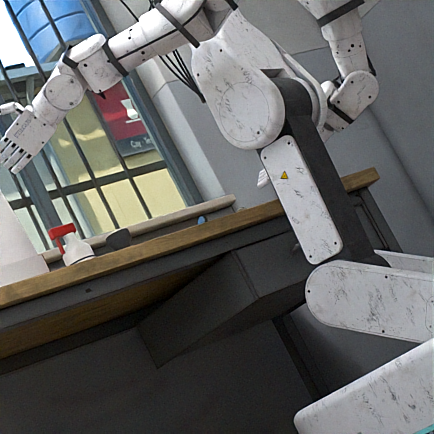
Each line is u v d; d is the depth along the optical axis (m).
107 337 2.992
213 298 2.732
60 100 2.352
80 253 2.955
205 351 3.211
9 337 2.632
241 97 2.400
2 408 2.867
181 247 2.573
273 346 3.318
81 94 2.340
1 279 2.426
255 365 3.257
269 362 3.283
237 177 3.598
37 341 2.833
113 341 3.105
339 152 3.850
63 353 2.914
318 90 2.486
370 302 2.225
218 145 3.633
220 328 2.852
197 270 2.929
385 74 3.943
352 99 2.560
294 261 2.714
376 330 2.218
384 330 2.206
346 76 2.569
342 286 2.268
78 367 3.019
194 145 3.619
